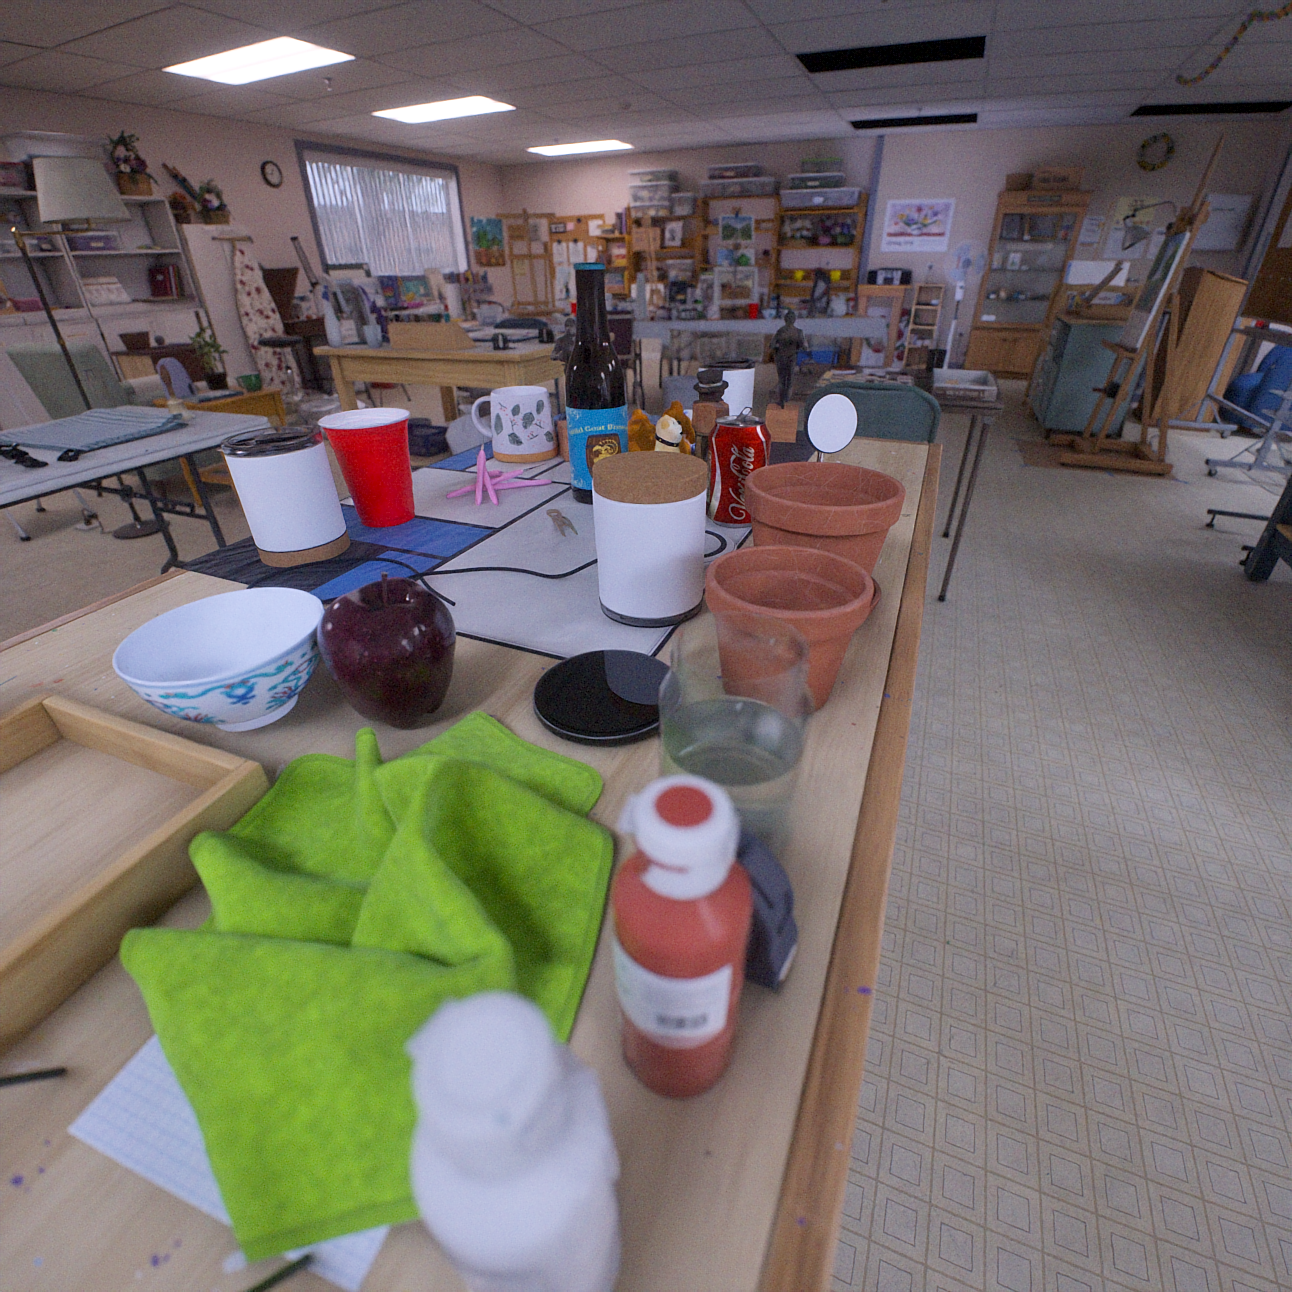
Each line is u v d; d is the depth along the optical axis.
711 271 7.849
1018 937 1.186
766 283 7.668
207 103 4.600
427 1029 0.125
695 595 0.507
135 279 4.754
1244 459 4.055
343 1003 0.221
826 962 0.263
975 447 4.298
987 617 2.255
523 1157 0.114
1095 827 1.413
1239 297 4.264
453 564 0.616
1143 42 3.535
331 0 2.944
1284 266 3.658
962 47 3.755
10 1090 0.219
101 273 4.541
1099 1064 0.988
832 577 0.419
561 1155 0.125
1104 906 1.237
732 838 0.166
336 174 6.186
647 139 6.669
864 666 0.454
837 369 2.567
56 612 2.396
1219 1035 1.016
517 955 0.264
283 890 0.270
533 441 0.910
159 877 0.280
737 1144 0.207
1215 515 2.970
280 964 0.237
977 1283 0.769
